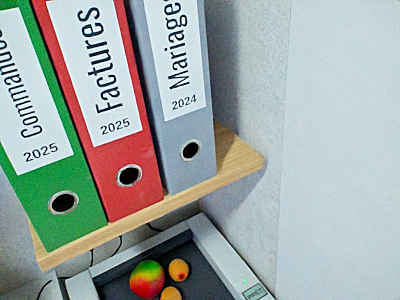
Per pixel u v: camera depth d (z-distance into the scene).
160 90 0.392
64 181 0.388
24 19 0.297
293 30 0.405
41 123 0.345
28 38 0.305
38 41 0.310
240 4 0.476
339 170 0.420
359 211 0.415
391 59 0.311
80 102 0.354
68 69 0.334
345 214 0.439
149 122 0.441
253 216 0.678
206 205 0.906
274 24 0.430
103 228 0.445
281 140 0.503
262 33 0.456
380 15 0.306
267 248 0.674
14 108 0.326
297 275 0.607
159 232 0.939
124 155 0.410
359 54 0.338
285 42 0.424
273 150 0.531
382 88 0.329
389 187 0.363
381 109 0.339
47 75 0.327
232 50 0.533
